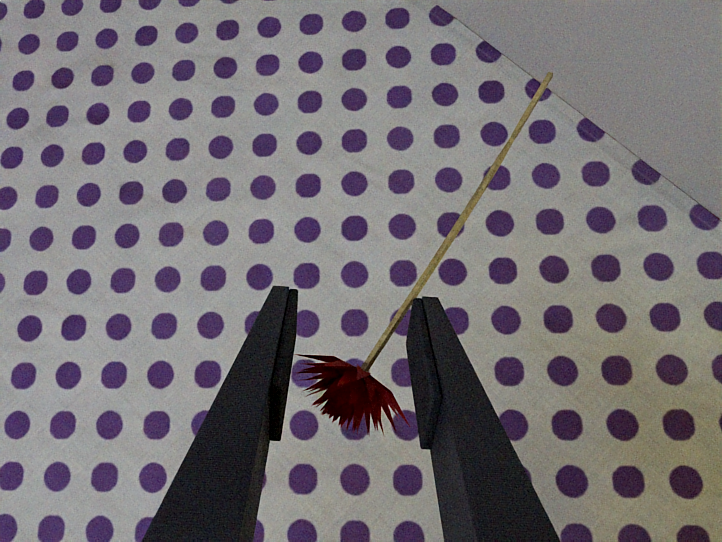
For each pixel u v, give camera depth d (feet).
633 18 1.144
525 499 0.243
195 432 1.425
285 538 1.347
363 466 1.367
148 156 1.618
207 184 1.579
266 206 1.547
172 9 1.726
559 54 1.400
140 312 1.513
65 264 1.566
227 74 1.654
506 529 0.228
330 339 1.445
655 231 1.427
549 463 1.327
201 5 1.719
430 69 1.593
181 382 1.458
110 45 1.718
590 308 1.399
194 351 1.474
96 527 1.396
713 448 1.300
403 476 1.352
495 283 1.437
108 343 1.502
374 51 1.624
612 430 1.330
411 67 1.600
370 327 1.442
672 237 1.419
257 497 0.273
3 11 1.789
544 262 1.436
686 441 1.309
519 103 1.543
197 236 1.547
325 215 1.524
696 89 1.160
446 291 1.444
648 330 1.373
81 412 1.466
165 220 1.567
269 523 1.358
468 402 0.296
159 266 1.537
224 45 1.678
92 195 1.607
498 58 1.580
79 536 1.395
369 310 1.453
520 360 1.387
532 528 0.230
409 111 1.569
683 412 1.324
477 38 1.601
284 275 1.497
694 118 1.225
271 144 1.588
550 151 1.502
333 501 1.355
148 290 1.525
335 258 1.493
